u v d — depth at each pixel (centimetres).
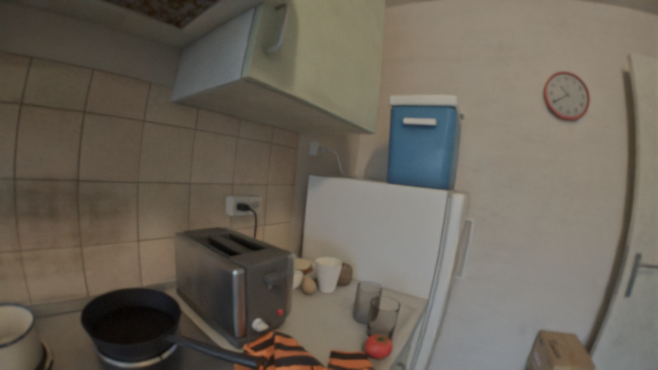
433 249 73.4
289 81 46.6
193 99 53.1
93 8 28.4
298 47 47.2
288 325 54.2
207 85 44.6
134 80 46.0
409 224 77.9
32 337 17.0
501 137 107.6
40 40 24.4
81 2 25.4
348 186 89.8
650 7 47.1
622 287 60.0
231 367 36.6
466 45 115.1
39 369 15.7
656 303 47.5
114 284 45.2
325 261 79.2
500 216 107.3
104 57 38.6
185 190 62.7
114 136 44.3
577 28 80.4
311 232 98.0
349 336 52.3
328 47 55.8
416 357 74.7
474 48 112.9
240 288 41.3
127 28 39.5
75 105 35.0
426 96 85.4
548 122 94.4
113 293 40.6
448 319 117.6
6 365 10.1
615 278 71.2
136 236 51.0
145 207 52.9
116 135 44.7
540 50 93.7
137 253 51.1
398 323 58.9
